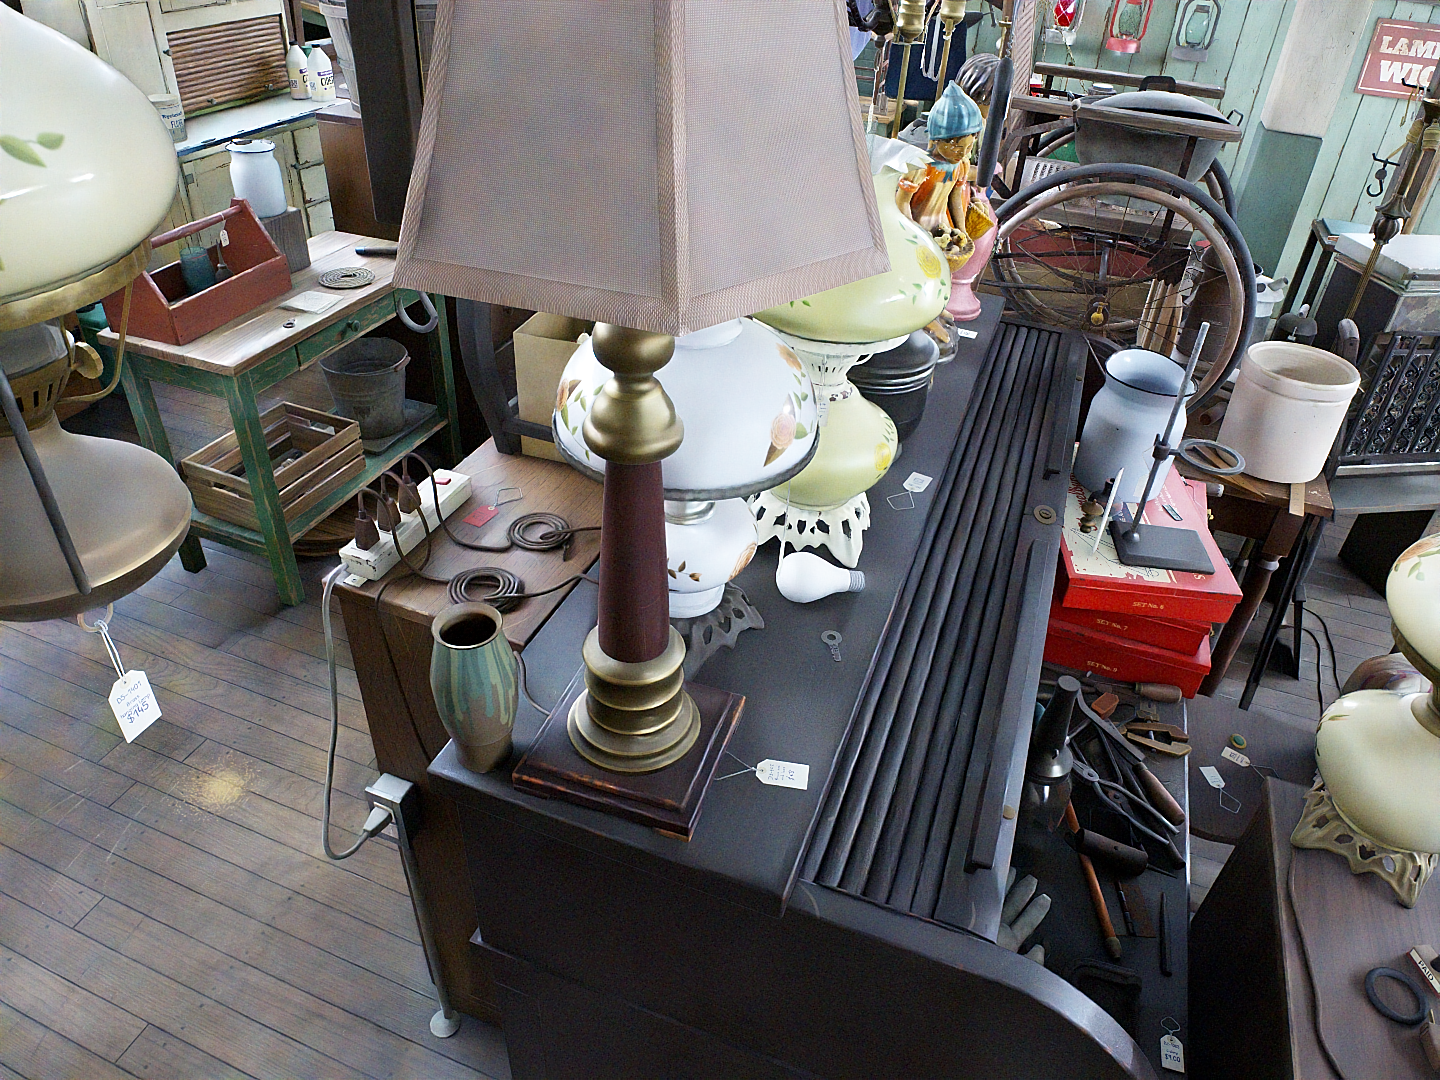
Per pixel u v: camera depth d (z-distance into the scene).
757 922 0.886
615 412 0.709
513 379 3.497
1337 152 4.424
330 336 2.592
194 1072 1.669
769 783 0.927
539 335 1.440
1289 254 4.731
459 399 3.293
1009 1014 0.828
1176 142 1.891
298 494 2.687
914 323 1.005
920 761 1.012
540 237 0.523
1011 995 0.813
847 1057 0.960
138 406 2.485
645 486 0.752
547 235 0.521
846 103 0.561
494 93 0.505
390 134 0.689
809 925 0.860
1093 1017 0.819
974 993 0.829
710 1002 0.995
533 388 1.402
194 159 3.667
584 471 0.873
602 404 0.717
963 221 1.470
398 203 0.719
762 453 0.852
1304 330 2.430
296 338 2.428
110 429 3.449
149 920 1.903
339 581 1.204
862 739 1.035
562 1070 1.249
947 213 1.585
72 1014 1.735
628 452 0.712
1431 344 2.646
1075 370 1.764
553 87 0.495
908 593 1.242
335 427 2.883
